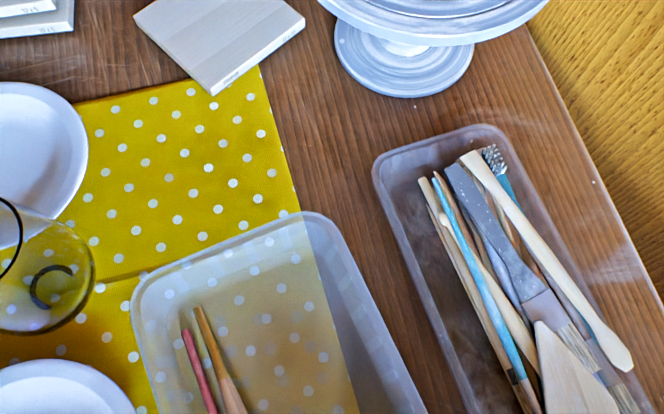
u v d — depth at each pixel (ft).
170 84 1.681
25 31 1.711
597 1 1.621
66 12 1.713
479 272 1.330
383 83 1.661
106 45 1.742
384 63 1.680
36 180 1.527
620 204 1.829
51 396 1.299
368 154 1.600
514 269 1.328
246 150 1.597
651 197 1.712
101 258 1.468
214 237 1.494
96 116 1.635
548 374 1.250
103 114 1.637
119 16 1.787
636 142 1.709
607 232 1.512
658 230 1.712
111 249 1.478
